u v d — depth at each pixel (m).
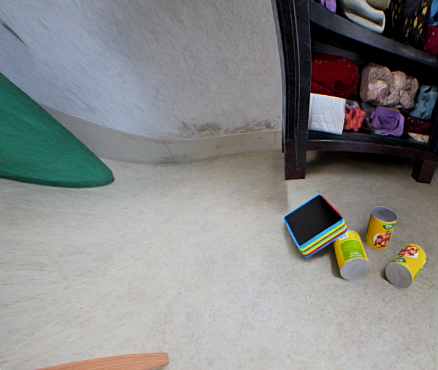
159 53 0.650
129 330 0.370
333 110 0.667
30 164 0.580
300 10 0.290
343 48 0.690
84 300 0.394
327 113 0.666
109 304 0.396
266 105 0.826
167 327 0.397
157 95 0.702
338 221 0.516
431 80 0.762
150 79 0.678
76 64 0.662
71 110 0.717
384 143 0.810
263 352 0.414
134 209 0.616
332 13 0.471
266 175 0.832
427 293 0.569
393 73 0.628
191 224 0.602
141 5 0.609
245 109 0.809
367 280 0.563
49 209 0.549
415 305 0.539
